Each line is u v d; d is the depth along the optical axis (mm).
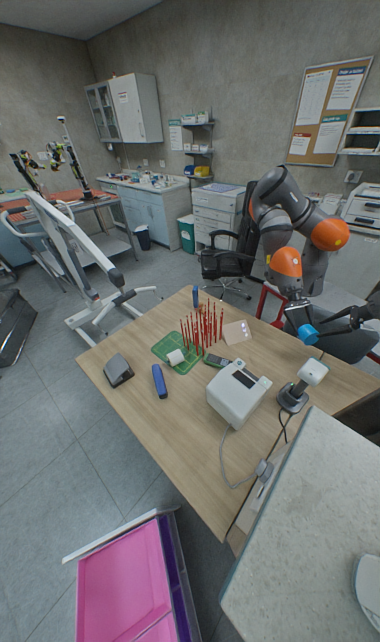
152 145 2998
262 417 711
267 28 1607
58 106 2828
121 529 569
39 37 2446
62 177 3218
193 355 908
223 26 1767
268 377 822
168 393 785
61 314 2252
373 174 1682
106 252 2850
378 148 1403
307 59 1563
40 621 842
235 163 2362
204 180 2613
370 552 267
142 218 3297
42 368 1744
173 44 2090
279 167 823
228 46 1820
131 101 2462
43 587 904
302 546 272
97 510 1083
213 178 2655
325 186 1935
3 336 1732
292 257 789
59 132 2955
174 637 504
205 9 1780
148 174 3082
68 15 2125
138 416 725
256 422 699
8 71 2394
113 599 567
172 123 2587
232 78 1931
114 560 621
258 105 1919
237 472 600
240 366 736
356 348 898
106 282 2699
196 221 2583
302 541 275
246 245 1851
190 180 2909
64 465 1233
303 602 240
